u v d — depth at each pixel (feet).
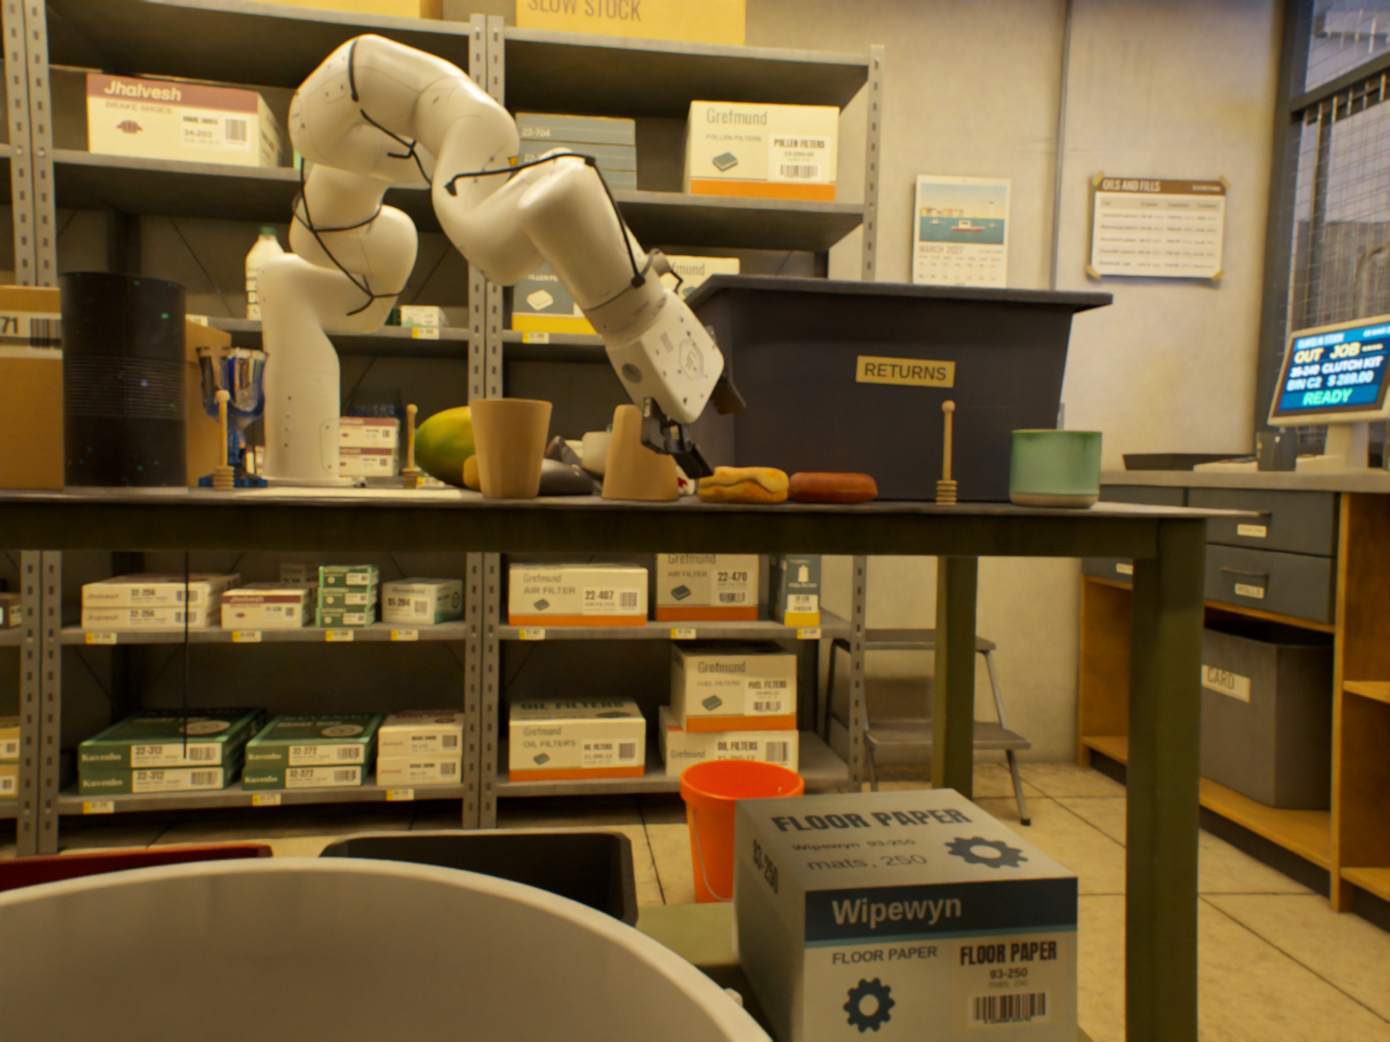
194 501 2.771
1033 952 3.723
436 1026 1.729
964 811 4.403
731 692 8.207
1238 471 8.252
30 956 1.675
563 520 3.019
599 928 1.559
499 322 7.734
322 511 2.925
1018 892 3.701
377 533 2.948
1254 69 10.149
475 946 1.701
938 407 3.576
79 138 8.756
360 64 3.096
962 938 3.663
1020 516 3.213
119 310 2.856
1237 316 10.250
